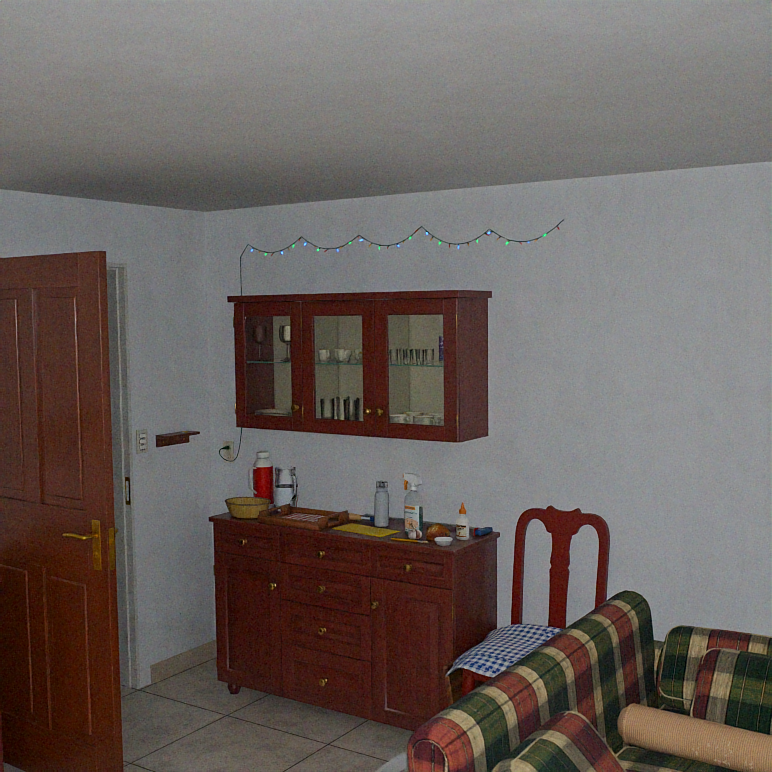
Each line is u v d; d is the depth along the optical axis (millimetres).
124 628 4783
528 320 4115
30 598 3810
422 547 3988
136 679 4779
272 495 4816
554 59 2092
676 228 3751
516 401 4170
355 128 2847
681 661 3347
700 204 3696
